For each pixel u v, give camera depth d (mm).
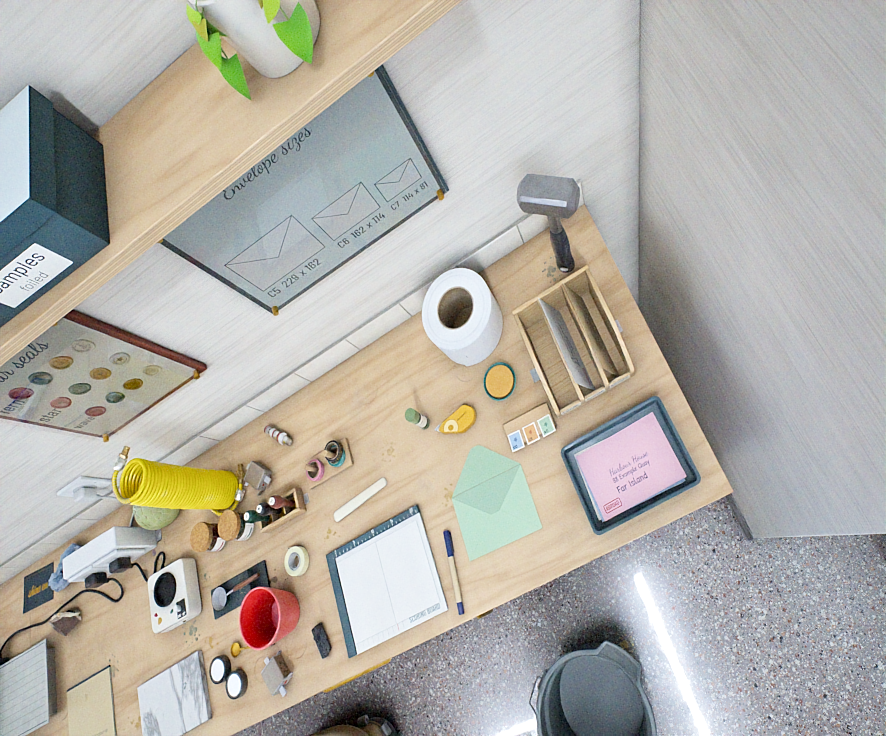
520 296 1140
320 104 501
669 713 1604
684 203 943
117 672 1316
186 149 544
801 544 1578
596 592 1757
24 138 507
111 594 1383
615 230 1295
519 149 928
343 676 1092
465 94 786
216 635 1232
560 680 1730
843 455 752
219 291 921
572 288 1036
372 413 1212
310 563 1182
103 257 555
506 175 970
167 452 1316
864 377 614
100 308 845
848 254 545
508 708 1776
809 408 796
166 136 563
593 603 1753
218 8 436
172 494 1113
